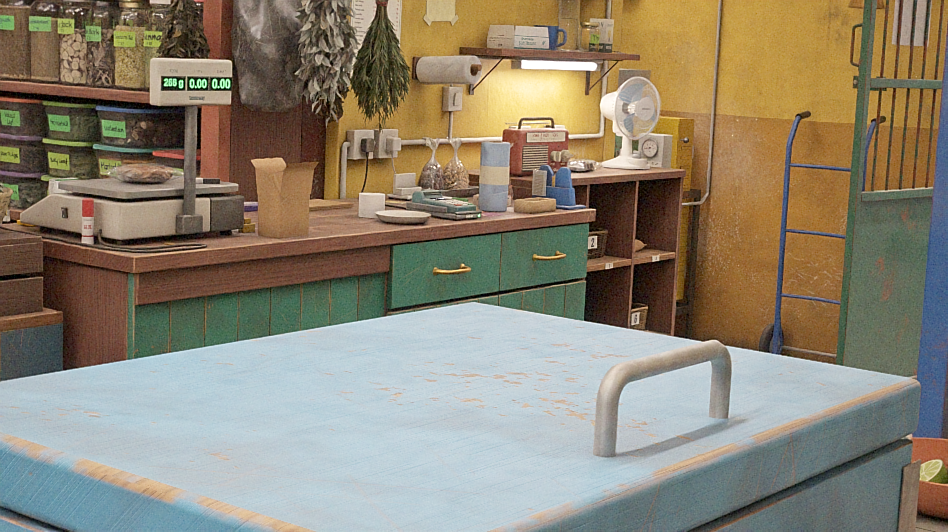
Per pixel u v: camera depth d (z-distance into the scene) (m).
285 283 3.492
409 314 0.976
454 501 0.581
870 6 5.775
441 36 4.736
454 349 0.870
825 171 6.763
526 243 4.201
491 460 0.640
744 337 7.083
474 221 4.004
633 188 5.096
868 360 6.130
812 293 6.852
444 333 0.917
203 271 3.290
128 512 0.593
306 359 0.826
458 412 0.721
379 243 3.711
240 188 4.216
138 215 3.275
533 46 4.884
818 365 0.870
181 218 3.342
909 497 0.846
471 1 4.830
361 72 4.084
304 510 0.561
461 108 4.811
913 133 6.499
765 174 6.946
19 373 3.177
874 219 6.019
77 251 3.233
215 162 4.145
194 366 0.796
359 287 3.711
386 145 4.537
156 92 3.245
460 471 0.622
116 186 3.337
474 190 4.646
